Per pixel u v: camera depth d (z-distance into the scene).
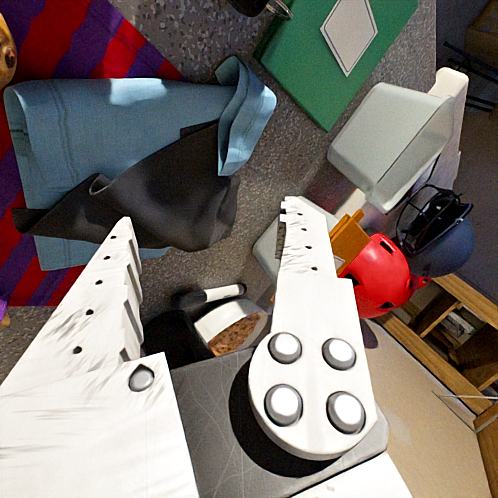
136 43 0.169
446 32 2.101
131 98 0.173
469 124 2.627
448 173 0.895
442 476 0.788
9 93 0.144
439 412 1.156
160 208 0.239
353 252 0.436
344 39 0.255
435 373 1.509
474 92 2.362
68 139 0.169
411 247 0.798
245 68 0.209
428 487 0.708
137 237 0.245
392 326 1.636
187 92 0.195
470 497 0.792
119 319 0.067
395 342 1.596
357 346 0.055
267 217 0.392
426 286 2.665
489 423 1.191
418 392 1.191
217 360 0.059
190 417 0.051
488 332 2.098
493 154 2.514
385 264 0.629
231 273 0.431
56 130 0.159
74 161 0.184
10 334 0.248
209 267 0.381
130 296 0.077
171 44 0.181
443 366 1.495
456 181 2.631
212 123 0.224
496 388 1.647
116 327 0.066
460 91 0.523
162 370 0.052
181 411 0.051
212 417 0.051
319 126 0.326
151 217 0.235
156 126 0.200
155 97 0.184
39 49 0.145
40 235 0.196
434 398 1.253
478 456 1.047
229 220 0.334
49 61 0.150
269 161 0.318
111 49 0.163
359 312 0.684
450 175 0.932
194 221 0.267
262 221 0.390
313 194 0.432
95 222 0.217
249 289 0.512
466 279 2.517
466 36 2.303
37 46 0.144
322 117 0.308
